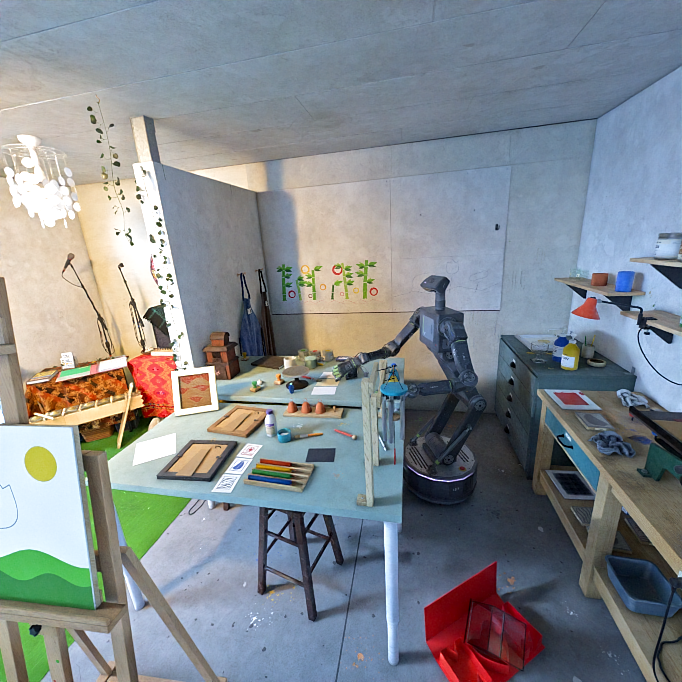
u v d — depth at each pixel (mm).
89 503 2465
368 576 1797
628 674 1338
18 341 3116
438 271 3044
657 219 1889
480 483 2410
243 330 2877
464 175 2778
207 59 1380
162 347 3643
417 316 2255
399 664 1418
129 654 944
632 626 1320
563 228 2745
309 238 3205
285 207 3167
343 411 1900
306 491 1305
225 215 2667
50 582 874
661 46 1519
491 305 3033
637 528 1721
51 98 1622
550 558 1829
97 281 3880
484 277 2977
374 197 2975
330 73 1561
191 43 1267
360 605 1657
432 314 2003
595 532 1535
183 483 1396
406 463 2313
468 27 1282
